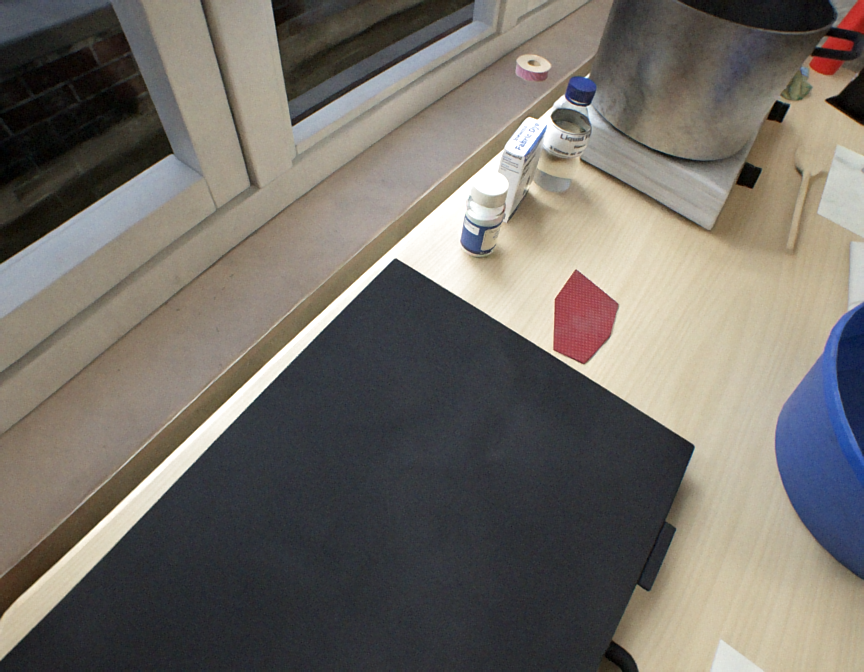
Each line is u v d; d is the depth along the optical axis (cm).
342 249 62.7
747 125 53.5
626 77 54.4
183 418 50.8
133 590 32.9
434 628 33.1
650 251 59.8
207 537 35.4
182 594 33.0
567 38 99.3
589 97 53.0
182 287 58.1
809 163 73.0
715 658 35.7
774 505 42.9
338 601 33.7
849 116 83.2
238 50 45.4
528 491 39.0
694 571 39.5
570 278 56.2
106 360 52.0
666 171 59.8
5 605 42.4
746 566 39.8
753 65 46.0
